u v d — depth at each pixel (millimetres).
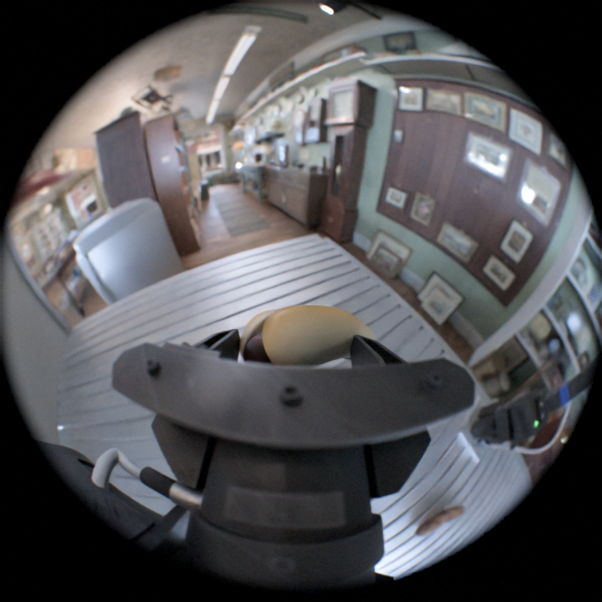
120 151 625
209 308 436
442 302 1240
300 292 487
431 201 1029
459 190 775
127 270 721
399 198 1298
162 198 1295
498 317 781
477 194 658
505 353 697
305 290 493
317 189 1918
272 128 2210
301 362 80
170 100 1275
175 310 427
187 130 3418
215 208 3218
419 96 490
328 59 650
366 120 997
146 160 911
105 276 579
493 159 386
